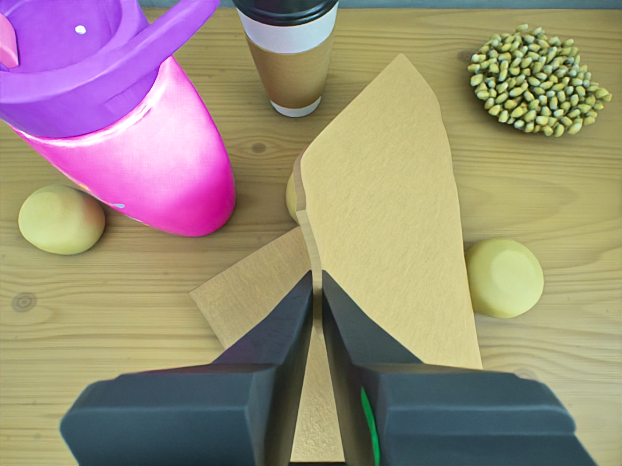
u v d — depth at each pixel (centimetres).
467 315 17.4
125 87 10.3
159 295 22.2
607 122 26.5
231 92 27.4
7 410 20.0
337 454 19.0
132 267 22.8
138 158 12.6
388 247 16.6
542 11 30.3
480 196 24.5
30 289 22.3
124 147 11.9
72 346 21.1
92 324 21.6
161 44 9.9
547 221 23.9
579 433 19.7
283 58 19.6
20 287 22.3
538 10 30.3
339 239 15.0
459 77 27.9
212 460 5.0
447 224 19.0
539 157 25.5
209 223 20.4
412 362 7.0
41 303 22.0
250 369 5.6
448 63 28.4
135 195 14.3
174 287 22.3
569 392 20.3
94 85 9.6
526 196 24.5
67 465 19.1
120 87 10.2
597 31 29.5
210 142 15.8
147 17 30.0
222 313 20.2
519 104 25.9
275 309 9.3
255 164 25.3
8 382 20.5
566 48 26.2
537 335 21.4
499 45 26.2
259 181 24.8
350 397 7.5
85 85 9.5
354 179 16.8
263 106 26.9
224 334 20.2
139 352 21.0
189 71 28.1
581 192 24.6
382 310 15.1
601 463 19.2
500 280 18.9
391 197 17.7
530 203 24.3
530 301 18.9
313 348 20.7
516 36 26.5
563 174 25.0
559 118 24.7
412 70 22.9
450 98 27.2
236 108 26.9
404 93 20.8
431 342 15.3
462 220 23.9
